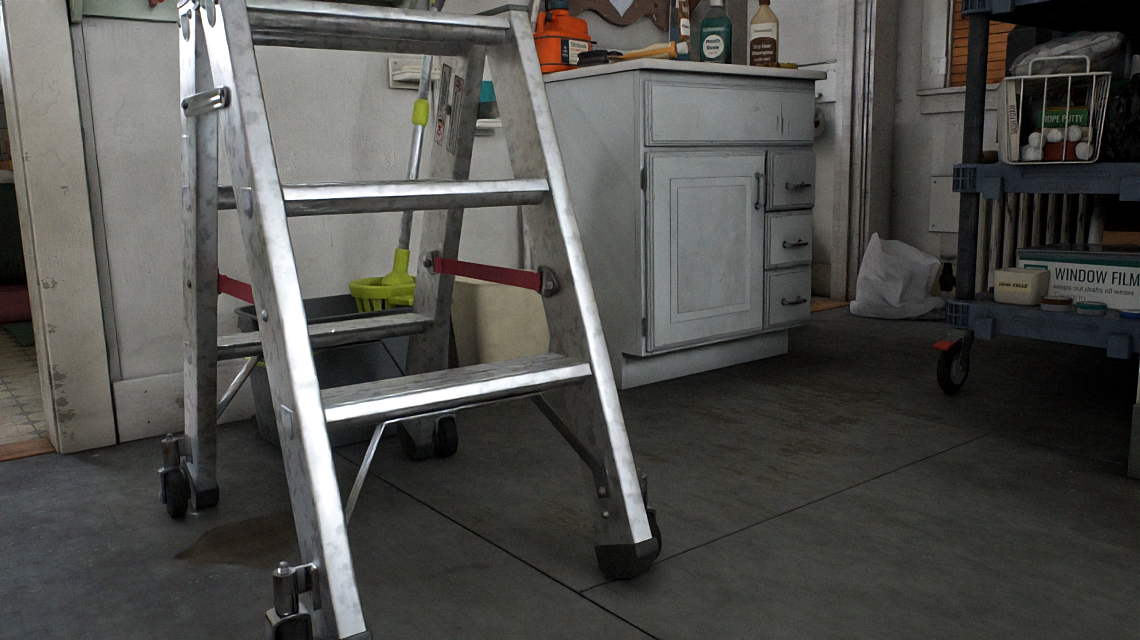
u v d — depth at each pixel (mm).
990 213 3040
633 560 1151
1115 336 1793
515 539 1337
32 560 1302
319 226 2082
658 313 2124
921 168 3365
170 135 1861
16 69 1667
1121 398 2034
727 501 1469
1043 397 2057
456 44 1371
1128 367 2326
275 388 1019
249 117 1010
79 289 1775
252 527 1405
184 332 1402
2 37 1698
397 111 2166
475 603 1144
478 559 1272
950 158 3271
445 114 1440
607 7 2494
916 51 3324
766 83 2287
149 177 1847
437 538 1347
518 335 2200
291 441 991
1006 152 1819
